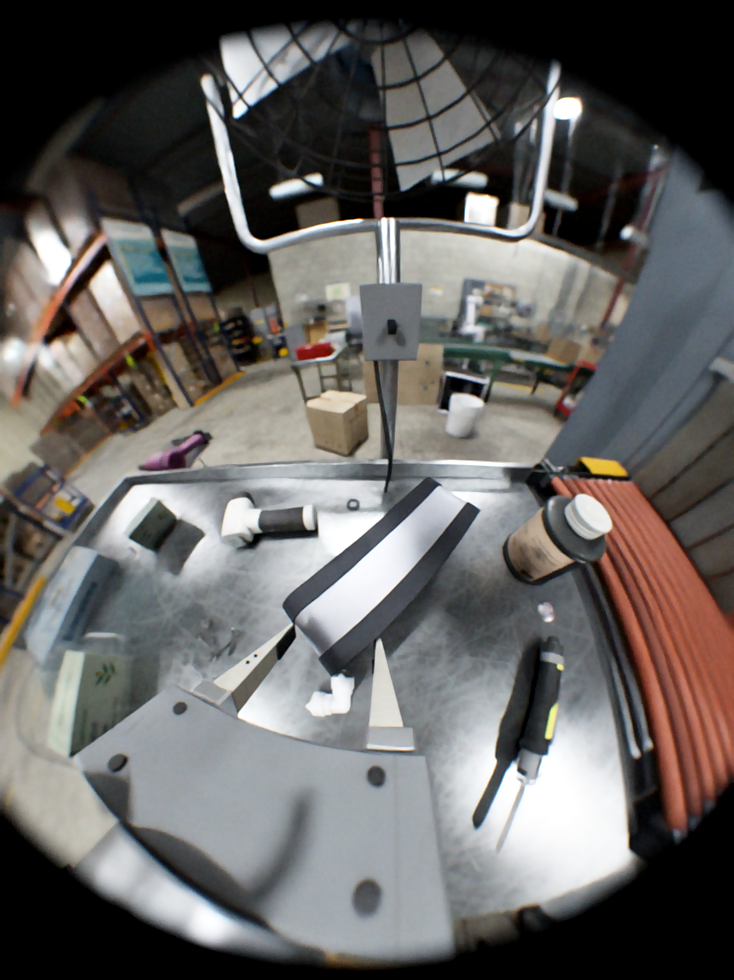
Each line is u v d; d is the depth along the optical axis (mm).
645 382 237
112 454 2883
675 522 144
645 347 203
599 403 419
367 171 2041
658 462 181
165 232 1409
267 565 255
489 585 207
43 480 2168
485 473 317
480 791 63
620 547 177
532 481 331
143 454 2393
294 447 1805
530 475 319
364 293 149
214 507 339
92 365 2299
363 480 350
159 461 416
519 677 130
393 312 162
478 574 219
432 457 1536
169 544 286
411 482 336
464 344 2184
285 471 360
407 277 3325
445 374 1714
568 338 3368
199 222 2703
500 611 183
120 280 1287
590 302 2359
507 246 2185
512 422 1882
